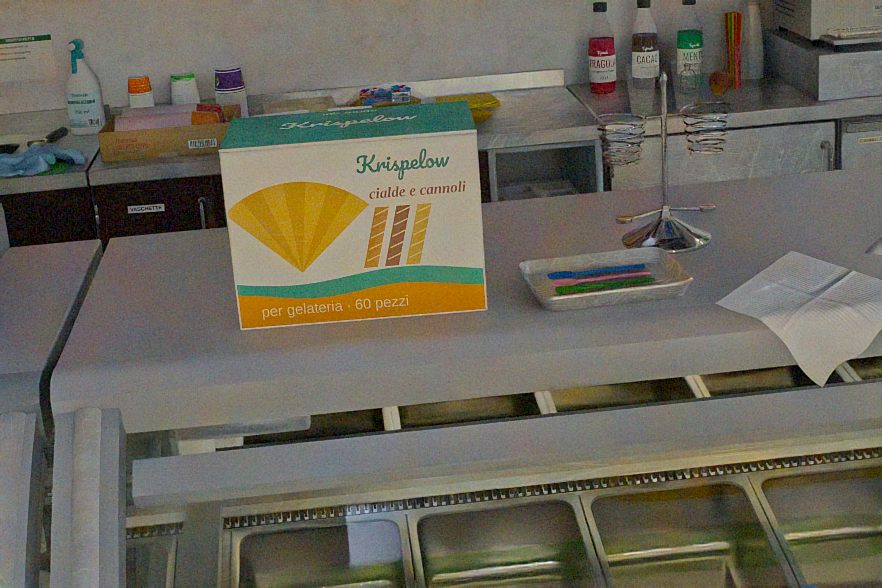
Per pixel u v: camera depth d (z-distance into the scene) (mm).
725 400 1306
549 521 2093
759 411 1299
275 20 4016
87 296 1486
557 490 2100
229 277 1513
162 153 3618
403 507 2083
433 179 1317
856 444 2131
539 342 1301
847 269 1379
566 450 1275
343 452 1274
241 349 1307
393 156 1308
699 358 1315
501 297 1393
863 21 3779
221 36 4015
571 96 3986
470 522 2079
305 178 1311
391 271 1343
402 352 1294
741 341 1314
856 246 1466
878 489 2133
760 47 4020
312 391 1287
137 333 1367
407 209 1325
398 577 2086
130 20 3976
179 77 3895
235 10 3996
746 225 1561
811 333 1308
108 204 3571
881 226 1524
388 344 1301
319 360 1288
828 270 1379
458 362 1293
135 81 3885
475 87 4108
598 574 1933
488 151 3646
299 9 4013
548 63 4130
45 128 4032
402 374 1291
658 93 3944
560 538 2105
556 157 4199
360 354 1292
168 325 1383
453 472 1281
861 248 1459
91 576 1173
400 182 1316
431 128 1320
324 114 1414
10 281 1554
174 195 3581
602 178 3697
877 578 2069
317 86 4086
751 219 1581
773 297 1336
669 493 2094
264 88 4073
